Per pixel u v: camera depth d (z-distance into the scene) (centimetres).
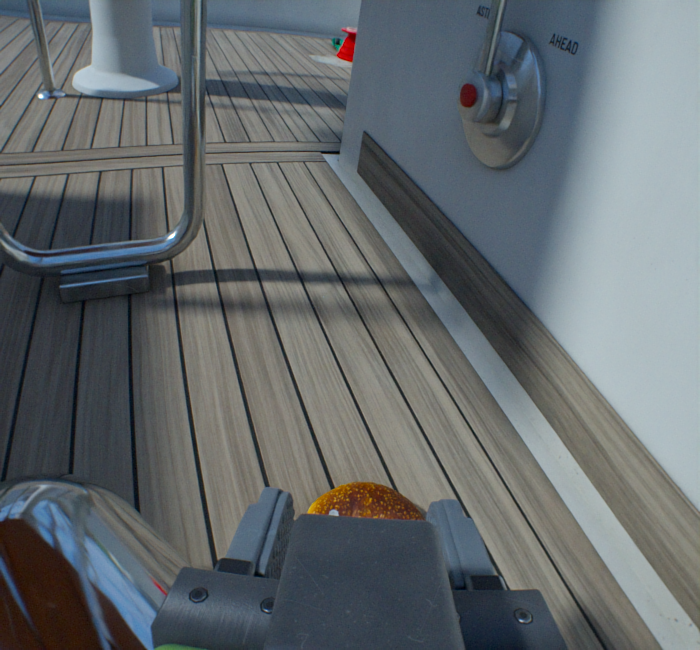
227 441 35.1
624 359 33.3
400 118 61.1
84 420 33.2
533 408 43.6
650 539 31.5
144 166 66.6
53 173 60.2
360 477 35.3
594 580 31.7
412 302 54.0
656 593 31.6
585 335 36.8
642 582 32.7
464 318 52.9
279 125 90.3
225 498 31.5
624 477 33.6
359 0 191.9
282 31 179.8
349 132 77.2
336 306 50.5
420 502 34.6
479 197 48.0
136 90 89.5
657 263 29.9
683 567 29.1
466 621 8.9
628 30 29.4
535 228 41.0
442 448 38.9
